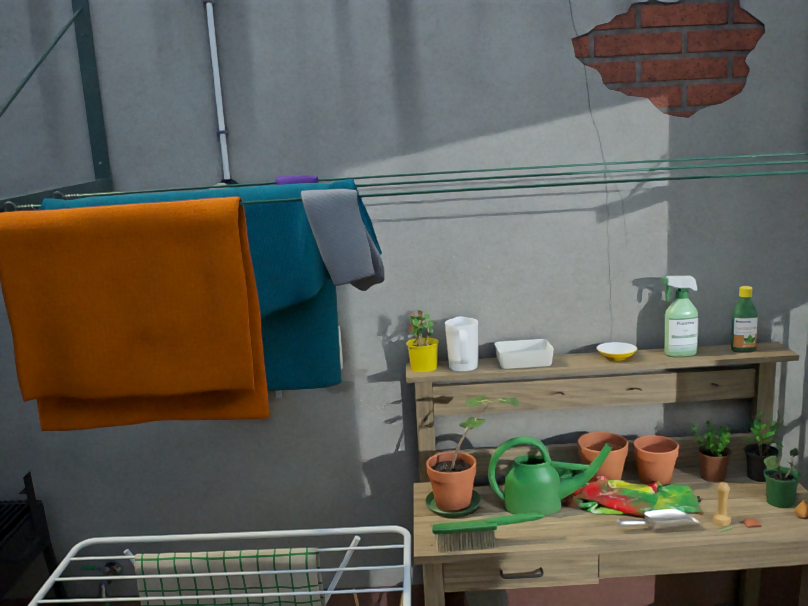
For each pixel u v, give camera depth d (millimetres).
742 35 2009
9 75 2042
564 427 2268
